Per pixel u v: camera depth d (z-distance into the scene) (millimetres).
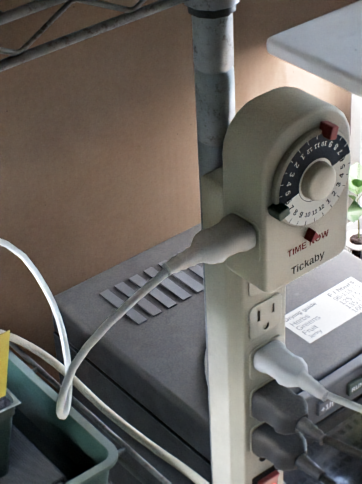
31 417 1052
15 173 1271
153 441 1200
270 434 829
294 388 1130
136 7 665
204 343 1194
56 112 1271
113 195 1376
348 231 1595
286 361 784
